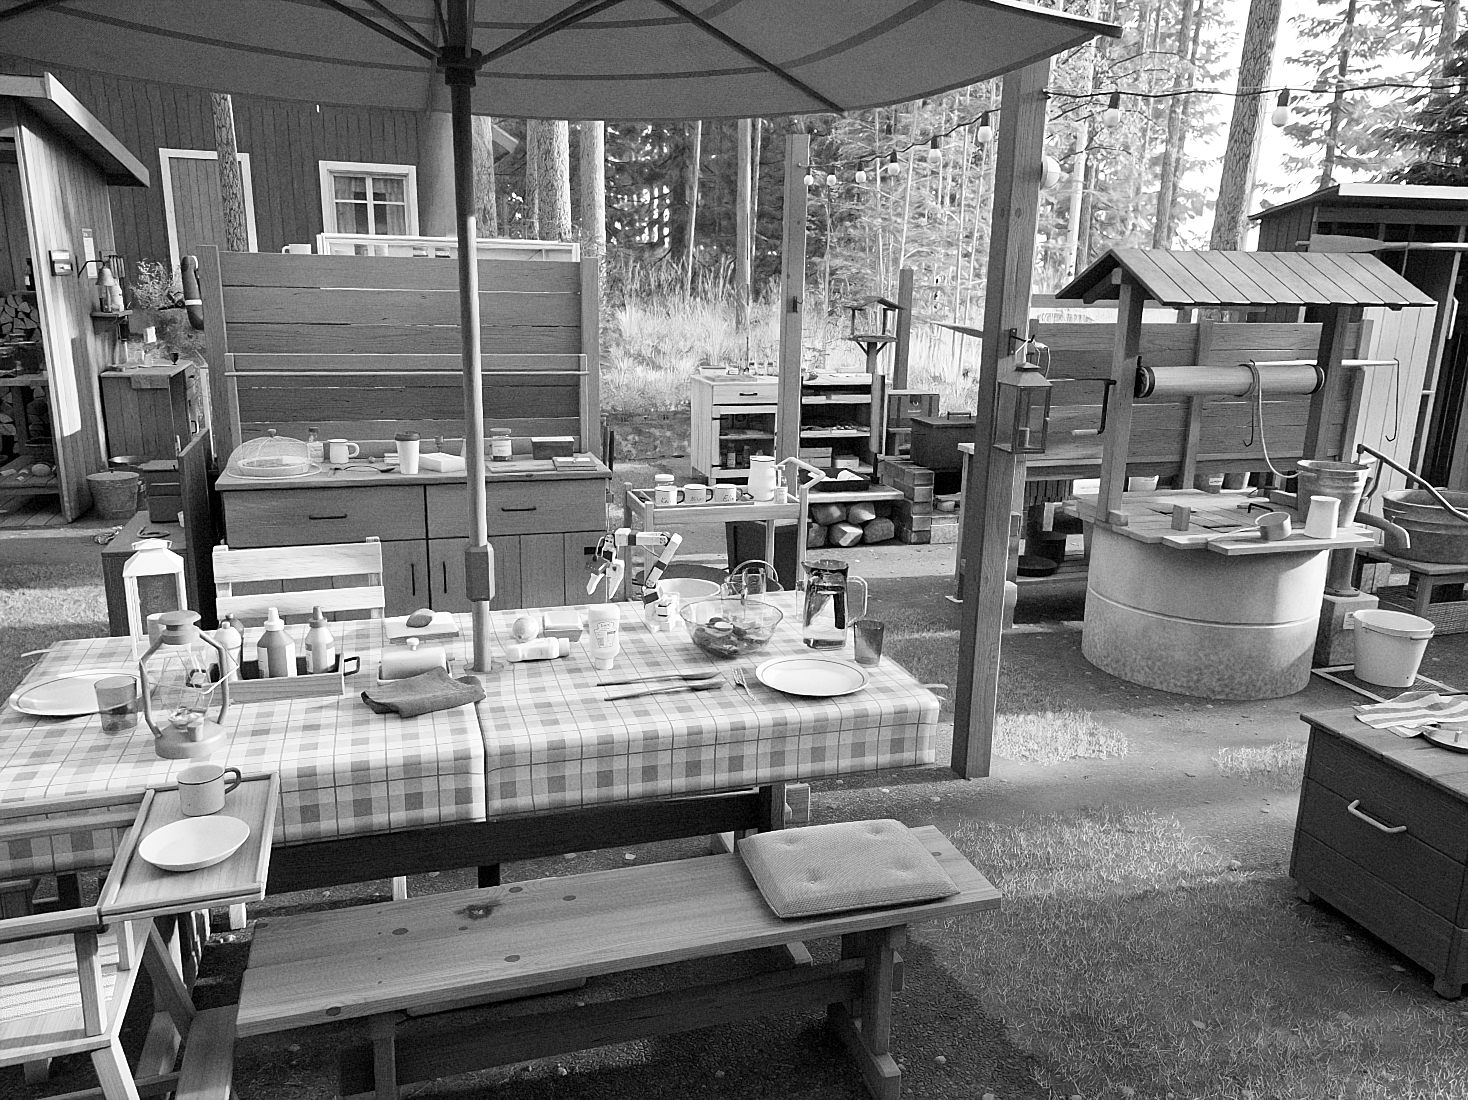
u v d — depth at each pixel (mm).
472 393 2434
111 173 8552
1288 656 4569
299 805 2113
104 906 1599
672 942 2079
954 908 2236
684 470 9203
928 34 2302
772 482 4688
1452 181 12001
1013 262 3393
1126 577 4683
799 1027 2553
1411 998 2717
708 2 2558
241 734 2223
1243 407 5506
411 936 2082
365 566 3171
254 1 2586
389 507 4195
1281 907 3091
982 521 3583
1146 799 3690
